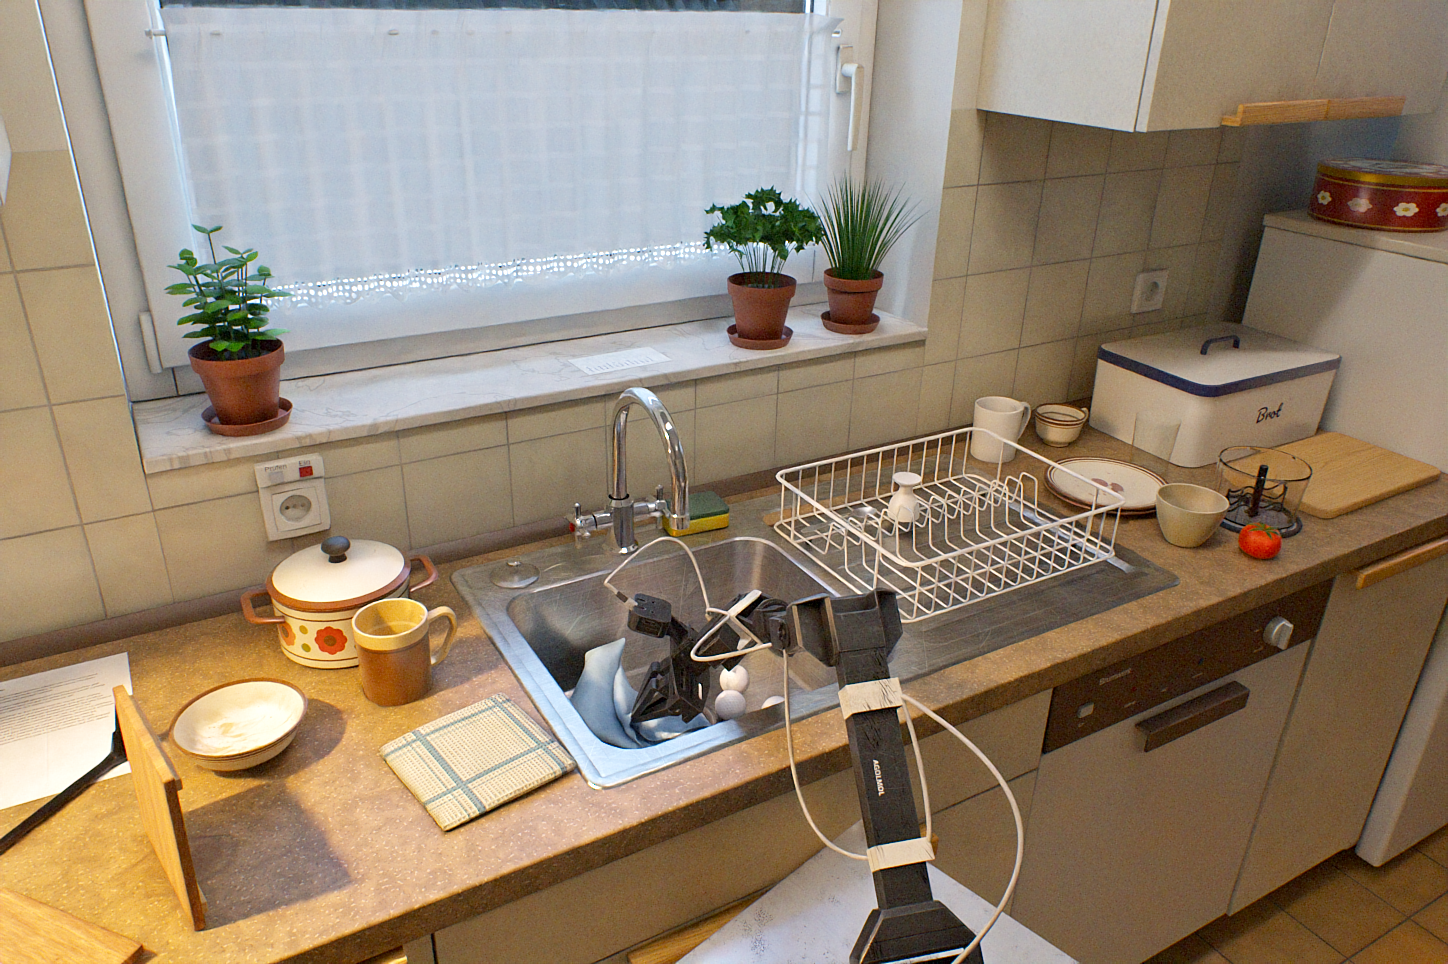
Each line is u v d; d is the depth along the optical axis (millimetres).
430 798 1045
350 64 1346
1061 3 1491
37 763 1089
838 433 1791
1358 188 1914
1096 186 1873
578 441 1542
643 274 1695
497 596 1399
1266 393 1840
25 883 948
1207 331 2041
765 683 1527
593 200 1577
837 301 1742
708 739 1144
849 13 1700
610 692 1391
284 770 1089
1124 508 1624
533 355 1621
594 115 1523
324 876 962
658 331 1745
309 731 1146
